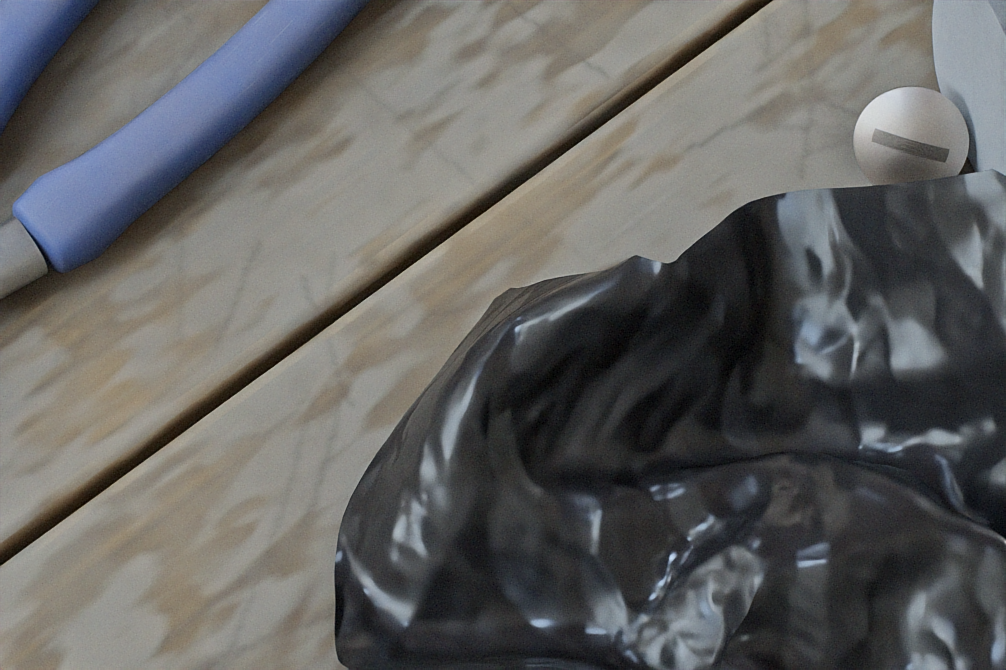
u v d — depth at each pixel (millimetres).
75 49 578
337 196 563
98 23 581
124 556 531
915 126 555
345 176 565
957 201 515
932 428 532
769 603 503
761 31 580
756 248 533
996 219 512
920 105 554
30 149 568
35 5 566
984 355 517
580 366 518
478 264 557
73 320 552
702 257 515
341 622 517
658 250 558
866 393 533
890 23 580
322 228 560
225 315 552
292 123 571
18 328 551
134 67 576
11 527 534
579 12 582
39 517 535
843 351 534
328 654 523
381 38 579
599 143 568
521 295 535
